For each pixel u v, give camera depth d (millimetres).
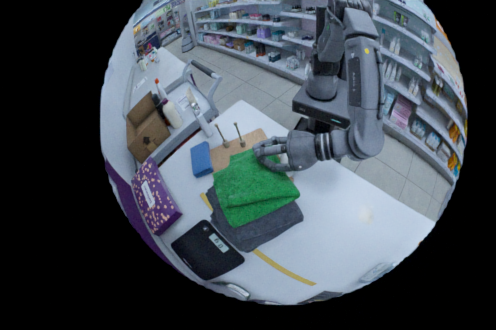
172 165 471
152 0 2753
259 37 2219
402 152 1408
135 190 290
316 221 358
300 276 239
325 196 404
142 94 870
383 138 294
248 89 2193
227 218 302
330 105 757
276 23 1811
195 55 3324
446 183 899
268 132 560
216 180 402
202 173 445
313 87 747
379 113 274
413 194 1049
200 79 2501
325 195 406
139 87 971
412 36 810
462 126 612
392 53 1095
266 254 296
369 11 261
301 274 244
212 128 582
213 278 194
